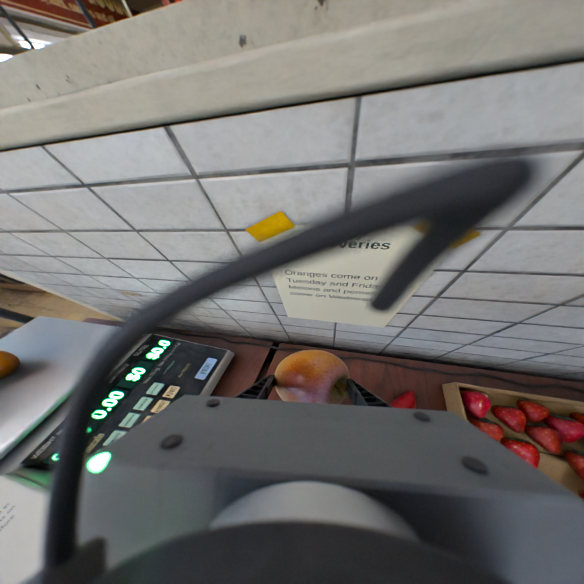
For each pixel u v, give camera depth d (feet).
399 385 1.123
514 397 1.001
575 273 0.480
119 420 0.920
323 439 0.230
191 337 1.549
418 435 0.244
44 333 1.198
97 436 0.868
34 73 0.391
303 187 0.406
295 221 0.488
